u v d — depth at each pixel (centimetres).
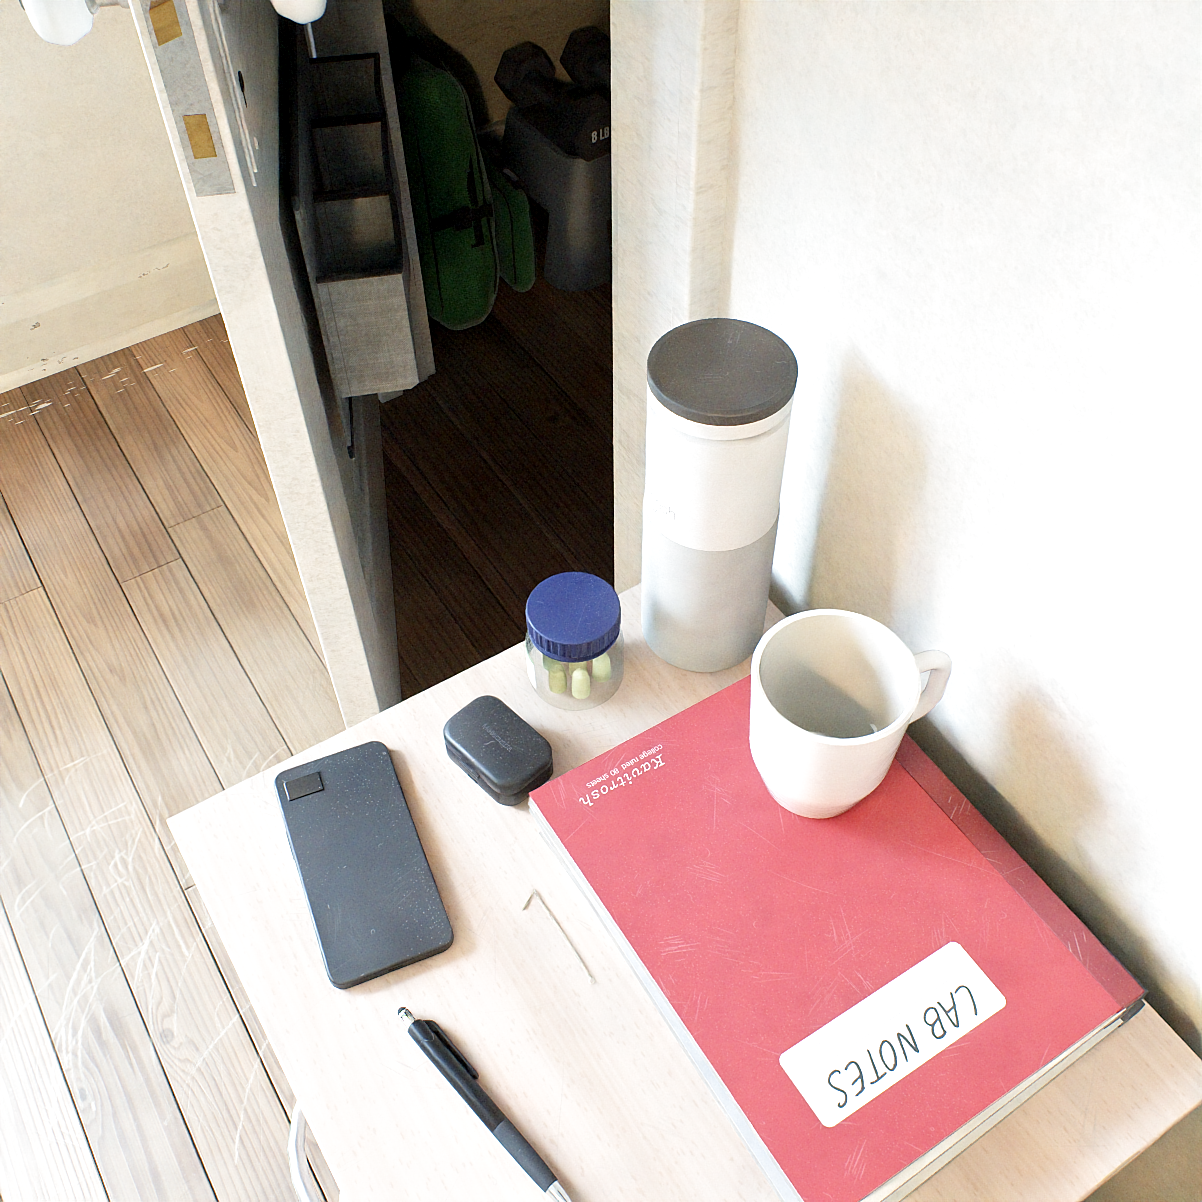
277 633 154.7
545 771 77.0
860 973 66.8
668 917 69.0
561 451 174.7
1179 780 62.9
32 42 158.5
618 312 90.1
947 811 72.9
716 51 67.9
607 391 182.6
